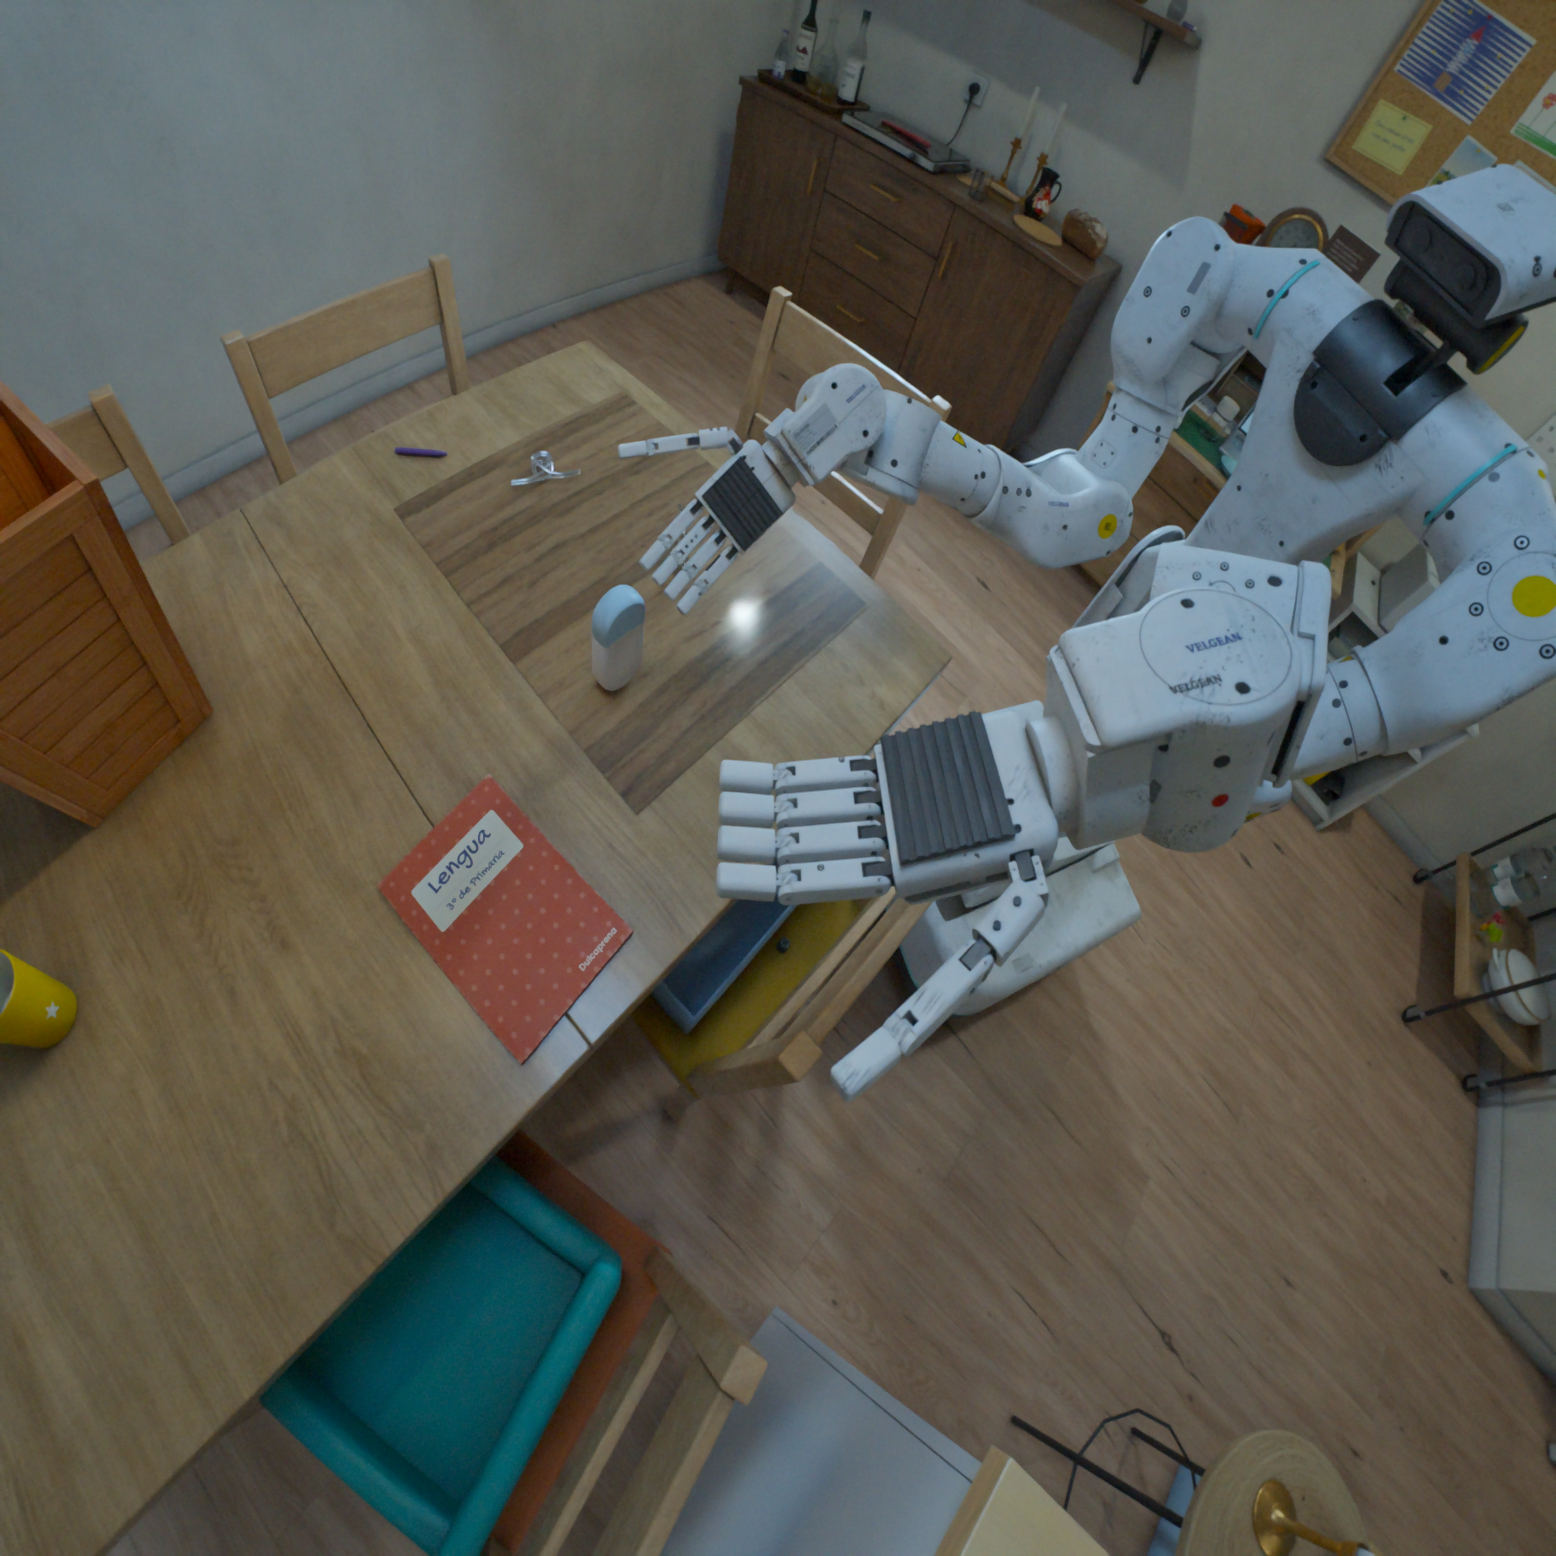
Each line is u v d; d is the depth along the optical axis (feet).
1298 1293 4.327
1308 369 1.594
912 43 6.556
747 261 8.500
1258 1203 4.632
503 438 3.200
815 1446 2.087
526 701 2.537
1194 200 5.603
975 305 6.719
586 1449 1.760
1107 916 4.122
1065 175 6.337
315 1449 1.638
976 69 6.289
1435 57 3.777
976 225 6.194
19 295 3.636
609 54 5.990
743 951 3.202
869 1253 4.022
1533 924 6.194
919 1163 4.360
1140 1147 4.689
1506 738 5.728
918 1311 3.893
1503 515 1.248
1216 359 2.082
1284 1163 4.839
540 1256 2.201
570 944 2.145
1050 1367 3.836
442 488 2.956
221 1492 2.648
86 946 1.742
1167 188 5.715
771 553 3.169
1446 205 1.158
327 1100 1.760
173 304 4.526
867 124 6.384
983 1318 3.931
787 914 3.148
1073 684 0.925
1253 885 6.205
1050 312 6.180
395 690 2.433
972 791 1.018
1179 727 0.811
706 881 2.369
